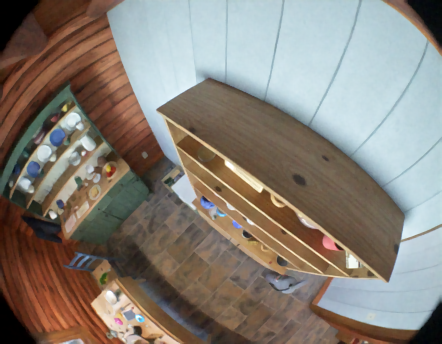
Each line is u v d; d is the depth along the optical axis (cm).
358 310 72.9
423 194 22.3
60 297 69.7
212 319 151.6
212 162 70.8
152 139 229.1
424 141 16.8
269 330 139.0
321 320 135.2
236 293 171.6
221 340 133.0
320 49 28.2
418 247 48.8
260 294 169.6
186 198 200.2
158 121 164.8
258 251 127.7
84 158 126.9
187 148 74.5
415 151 21.4
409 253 58.0
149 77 103.7
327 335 115.2
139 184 192.9
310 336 122.0
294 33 29.3
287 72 41.6
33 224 84.3
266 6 26.1
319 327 128.5
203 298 167.6
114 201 167.6
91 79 99.7
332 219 35.8
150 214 222.8
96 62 91.5
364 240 31.8
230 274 185.0
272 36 34.3
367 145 37.0
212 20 39.7
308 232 55.7
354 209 36.7
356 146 40.9
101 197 143.9
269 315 152.3
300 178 41.7
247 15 32.0
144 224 215.0
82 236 139.5
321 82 36.0
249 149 46.1
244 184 65.9
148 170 258.5
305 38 28.5
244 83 57.1
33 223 84.7
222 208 113.5
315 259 69.3
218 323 148.4
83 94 101.2
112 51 97.3
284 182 41.2
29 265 53.1
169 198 235.7
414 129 18.9
